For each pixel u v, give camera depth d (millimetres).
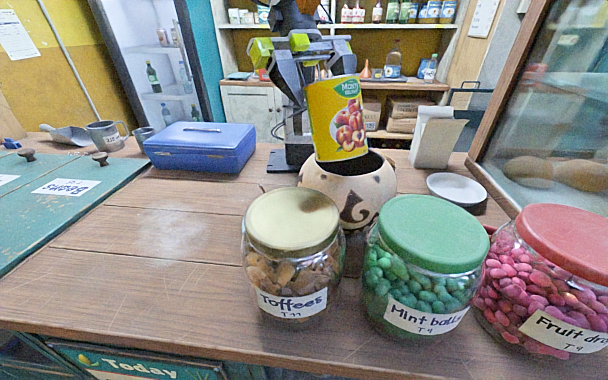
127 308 333
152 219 484
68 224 464
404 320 257
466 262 216
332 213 272
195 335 304
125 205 522
